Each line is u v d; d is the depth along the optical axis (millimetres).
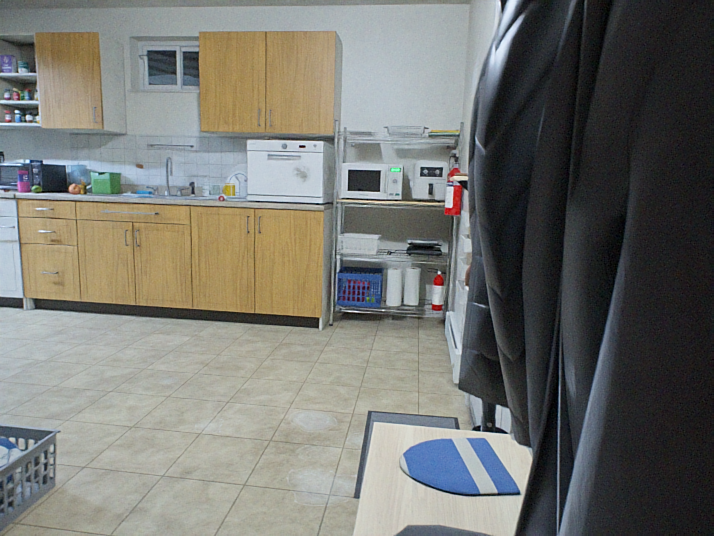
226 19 3859
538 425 506
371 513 893
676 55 337
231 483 1714
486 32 2512
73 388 2435
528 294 445
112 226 3591
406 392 2522
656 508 324
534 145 583
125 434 2016
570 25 379
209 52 3590
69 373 2618
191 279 3579
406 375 2749
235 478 1743
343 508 1602
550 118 393
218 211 3470
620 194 359
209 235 3506
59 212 3628
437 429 1212
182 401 2333
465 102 3526
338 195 3953
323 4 3727
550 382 431
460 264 2655
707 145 328
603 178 367
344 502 1632
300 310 3507
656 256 330
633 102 352
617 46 349
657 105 343
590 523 346
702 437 322
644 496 326
